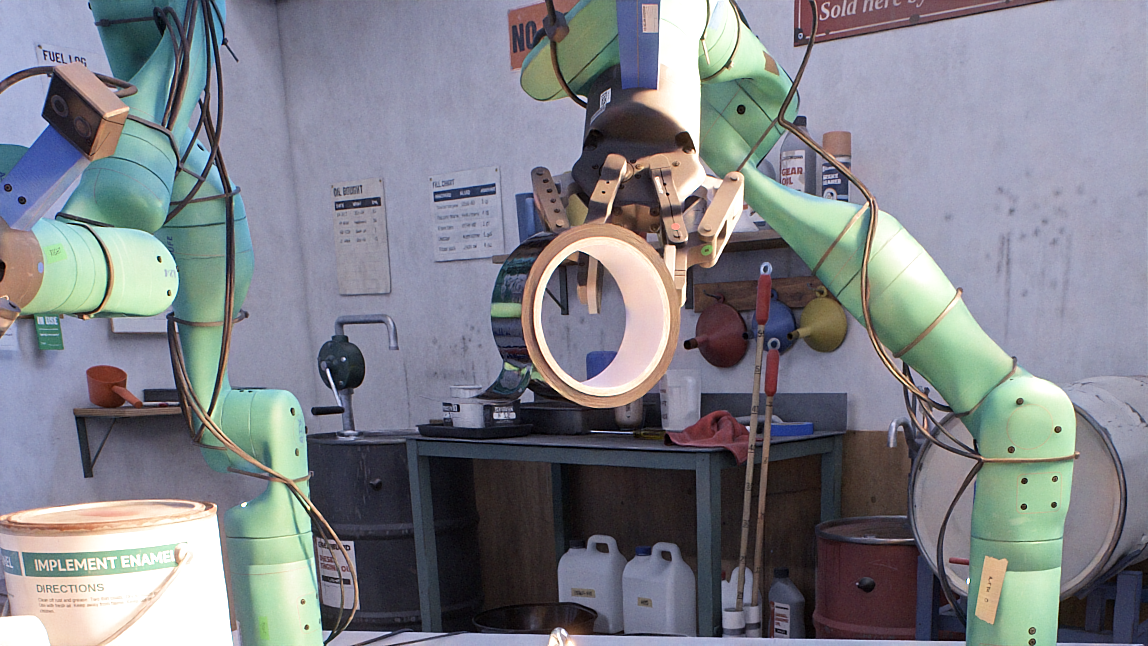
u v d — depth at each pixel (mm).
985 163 2499
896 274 1128
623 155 732
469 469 3293
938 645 1450
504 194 3324
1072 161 2394
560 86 754
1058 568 1185
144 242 960
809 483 2908
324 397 4001
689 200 735
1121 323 2401
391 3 3431
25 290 814
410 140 3501
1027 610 1177
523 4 3141
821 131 2708
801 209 1134
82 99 764
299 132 3790
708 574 2416
